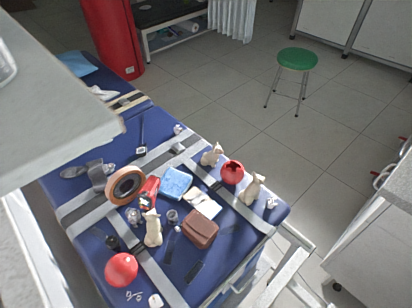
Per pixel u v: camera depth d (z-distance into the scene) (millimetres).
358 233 967
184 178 999
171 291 728
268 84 2673
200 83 2702
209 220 833
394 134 2136
